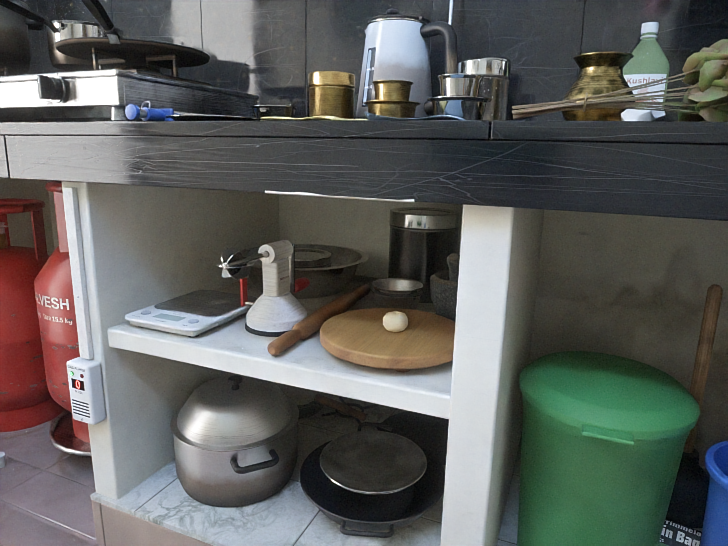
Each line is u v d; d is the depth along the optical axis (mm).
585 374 743
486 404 629
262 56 1281
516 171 541
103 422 911
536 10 1030
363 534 762
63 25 1084
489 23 1068
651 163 492
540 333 1158
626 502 675
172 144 703
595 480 677
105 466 933
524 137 529
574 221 1085
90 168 770
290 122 627
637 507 678
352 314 878
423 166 577
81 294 851
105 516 948
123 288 904
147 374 979
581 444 675
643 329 1074
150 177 729
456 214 1062
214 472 902
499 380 621
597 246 1077
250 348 807
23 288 1283
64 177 795
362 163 604
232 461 888
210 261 1117
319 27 1210
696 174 479
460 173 563
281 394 1008
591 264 1088
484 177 554
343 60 1204
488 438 637
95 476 951
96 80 827
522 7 1039
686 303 1034
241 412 921
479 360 622
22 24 1172
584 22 1002
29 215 1623
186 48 937
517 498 975
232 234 1179
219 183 686
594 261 1085
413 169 582
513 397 852
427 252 1048
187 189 1027
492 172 550
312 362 760
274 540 854
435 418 1249
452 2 1032
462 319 620
